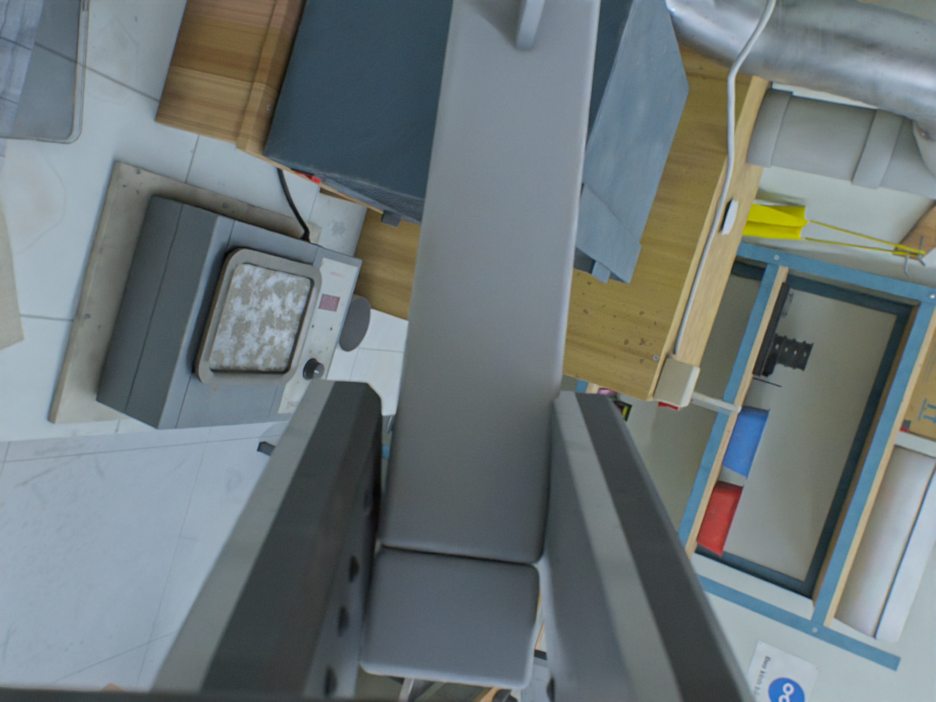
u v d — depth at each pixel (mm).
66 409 654
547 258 96
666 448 2425
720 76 838
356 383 94
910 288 1838
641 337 856
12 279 581
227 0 631
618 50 511
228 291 650
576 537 71
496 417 92
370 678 2777
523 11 95
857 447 2216
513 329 94
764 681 2283
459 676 86
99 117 608
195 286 634
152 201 656
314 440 79
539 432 92
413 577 88
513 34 101
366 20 585
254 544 61
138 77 629
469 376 93
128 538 1948
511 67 101
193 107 639
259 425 2308
